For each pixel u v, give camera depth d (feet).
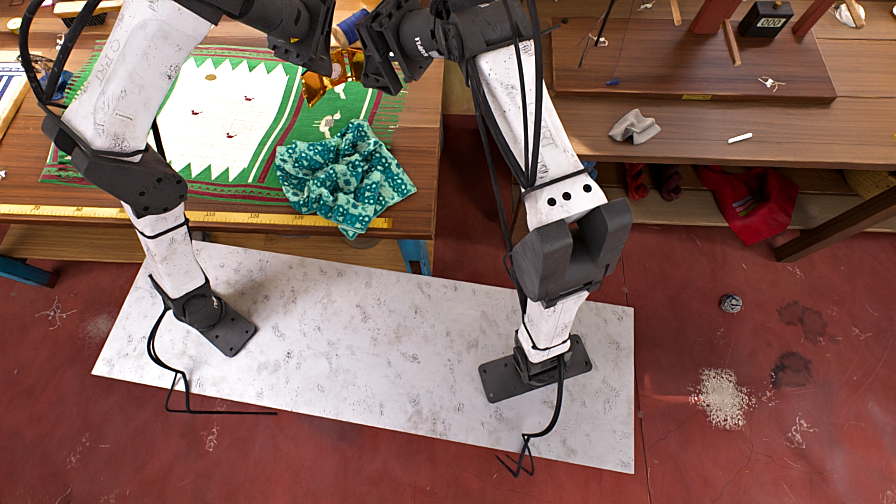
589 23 3.885
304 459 4.795
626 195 5.278
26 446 4.904
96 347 5.331
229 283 2.767
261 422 4.954
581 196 1.241
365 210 2.996
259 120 3.389
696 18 3.729
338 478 4.715
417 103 3.427
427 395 2.476
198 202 3.112
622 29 3.848
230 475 4.747
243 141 3.310
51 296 5.603
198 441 4.889
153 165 1.655
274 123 3.369
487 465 4.735
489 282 5.558
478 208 5.982
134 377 2.548
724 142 3.456
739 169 5.390
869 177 4.941
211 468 4.778
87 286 5.647
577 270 1.400
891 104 3.570
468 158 6.308
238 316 2.647
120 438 4.918
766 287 5.459
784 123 3.517
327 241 5.081
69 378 5.191
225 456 4.823
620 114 3.586
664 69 3.657
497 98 1.326
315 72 2.146
